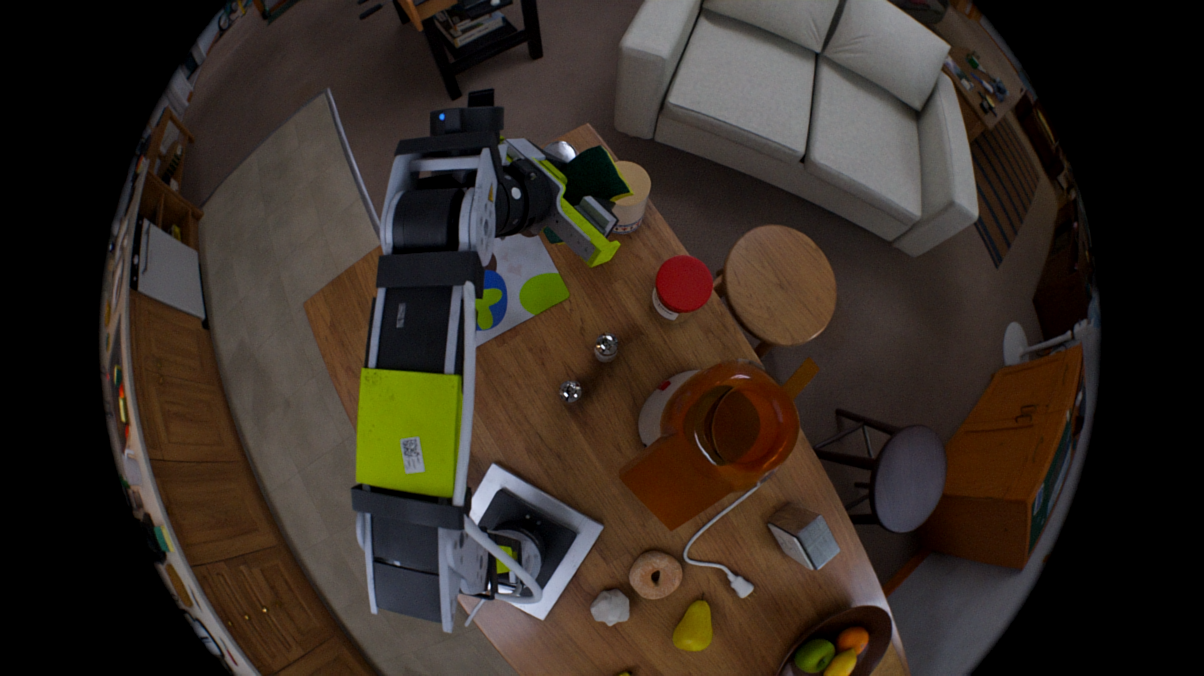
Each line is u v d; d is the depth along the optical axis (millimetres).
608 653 655
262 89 1979
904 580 1440
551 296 759
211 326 1697
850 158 1375
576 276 768
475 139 293
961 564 1176
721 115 1398
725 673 644
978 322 1735
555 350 746
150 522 617
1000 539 894
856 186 1388
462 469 249
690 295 642
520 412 729
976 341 1717
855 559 682
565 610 671
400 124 1873
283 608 1134
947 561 1289
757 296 1058
